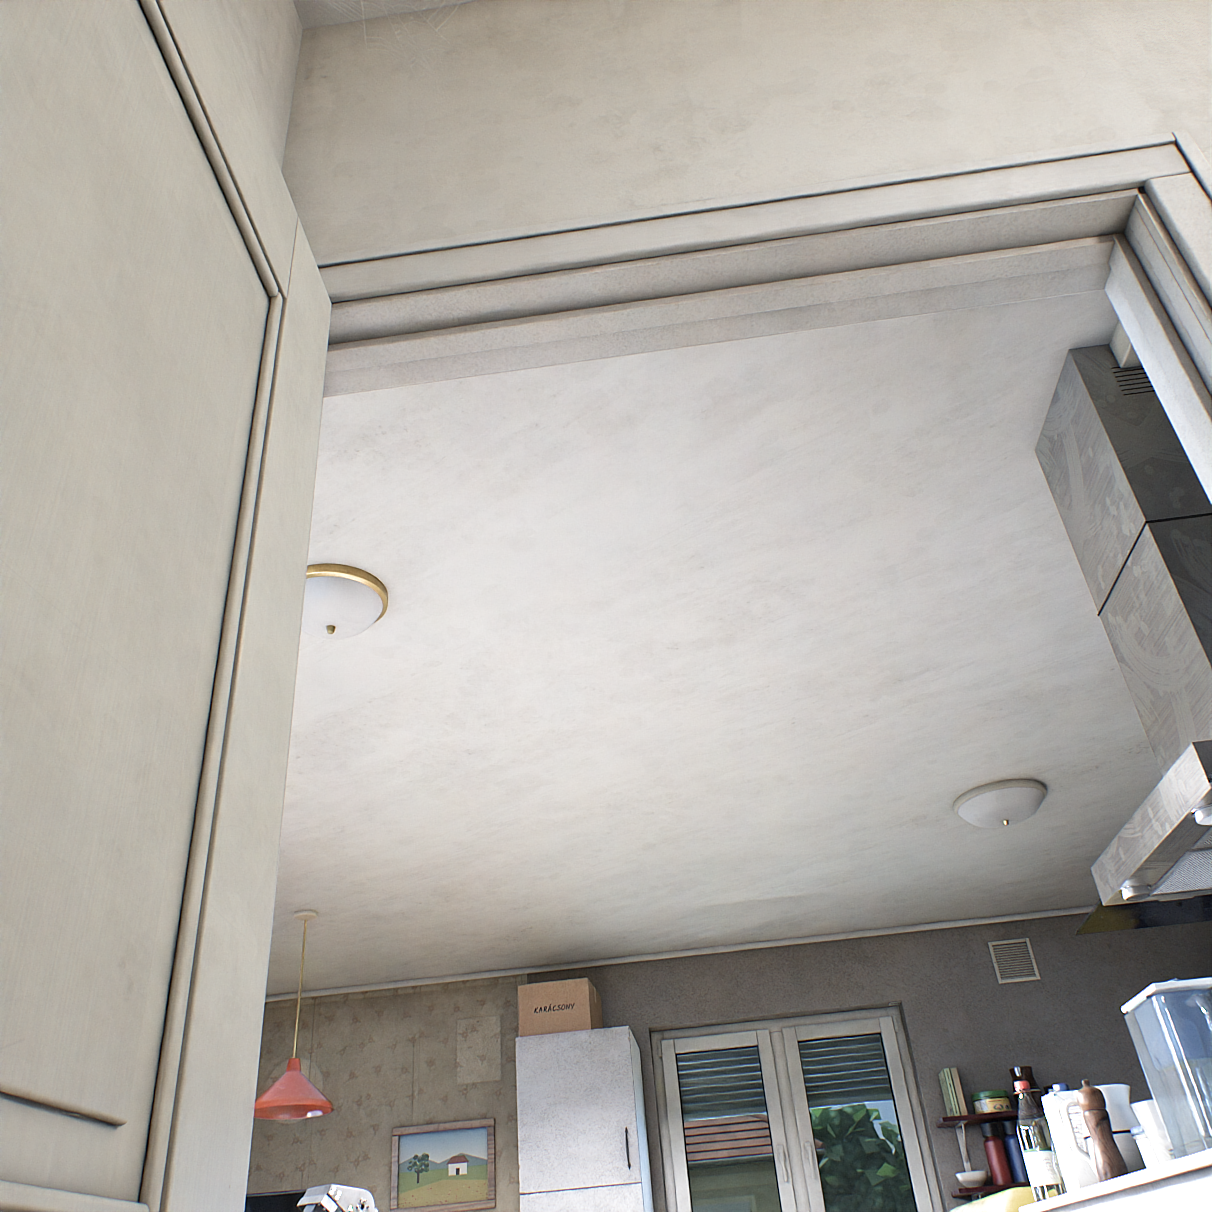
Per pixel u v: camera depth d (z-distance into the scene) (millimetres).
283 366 926
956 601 2817
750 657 2982
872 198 1107
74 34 616
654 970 5421
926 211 1091
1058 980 5180
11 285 522
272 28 1313
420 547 2442
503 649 2845
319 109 1338
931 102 1205
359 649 2789
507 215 1181
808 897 4865
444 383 2020
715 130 1222
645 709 3196
